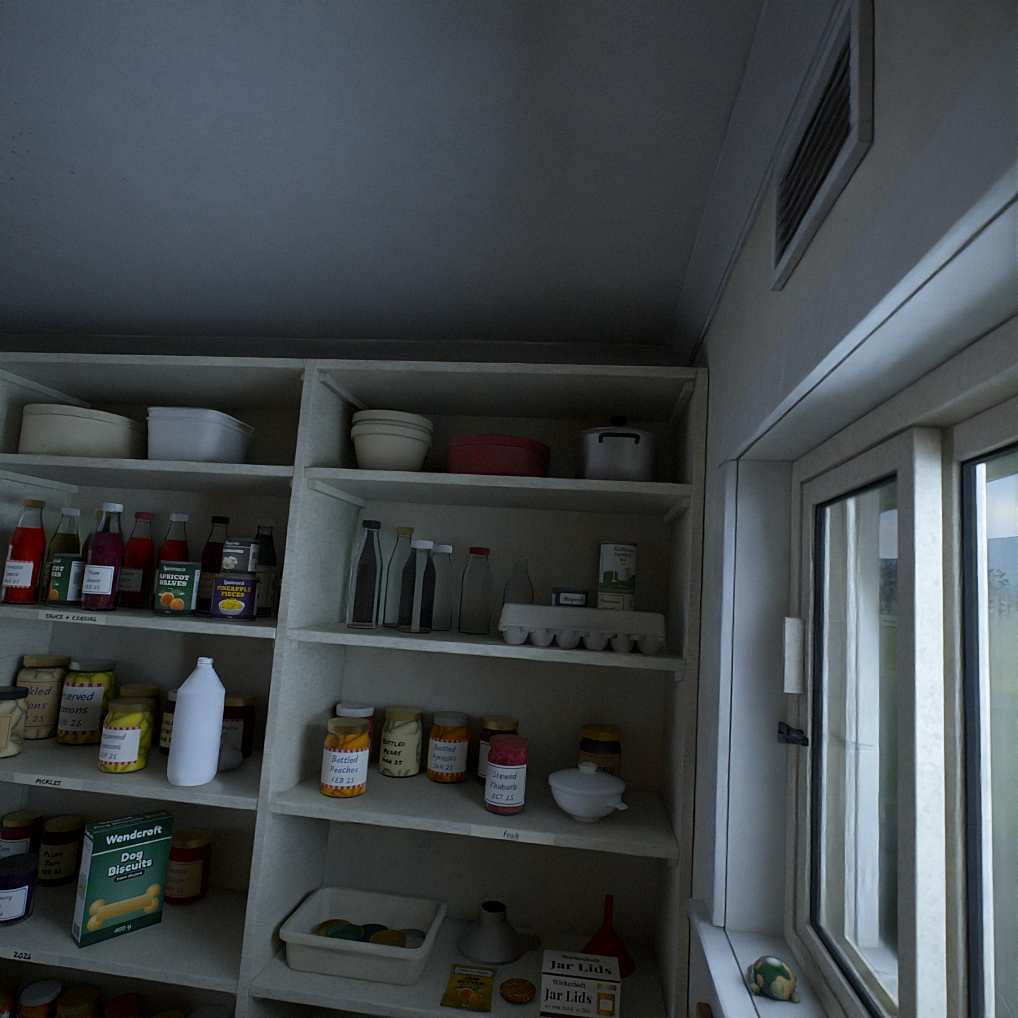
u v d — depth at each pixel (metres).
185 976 1.100
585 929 1.313
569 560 1.408
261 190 0.926
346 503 1.398
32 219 1.047
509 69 0.681
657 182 0.849
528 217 0.948
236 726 1.344
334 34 0.652
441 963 1.181
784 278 0.656
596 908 1.315
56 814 1.476
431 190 0.899
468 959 1.199
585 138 0.776
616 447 1.195
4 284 1.305
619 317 1.267
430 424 1.322
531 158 0.819
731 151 0.771
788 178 0.678
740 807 0.798
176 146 0.841
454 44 0.654
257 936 1.107
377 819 1.094
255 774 1.262
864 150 0.467
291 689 1.185
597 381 1.176
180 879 1.323
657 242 0.992
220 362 1.234
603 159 0.811
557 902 1.325
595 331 1.342
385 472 1.168
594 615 1.128
